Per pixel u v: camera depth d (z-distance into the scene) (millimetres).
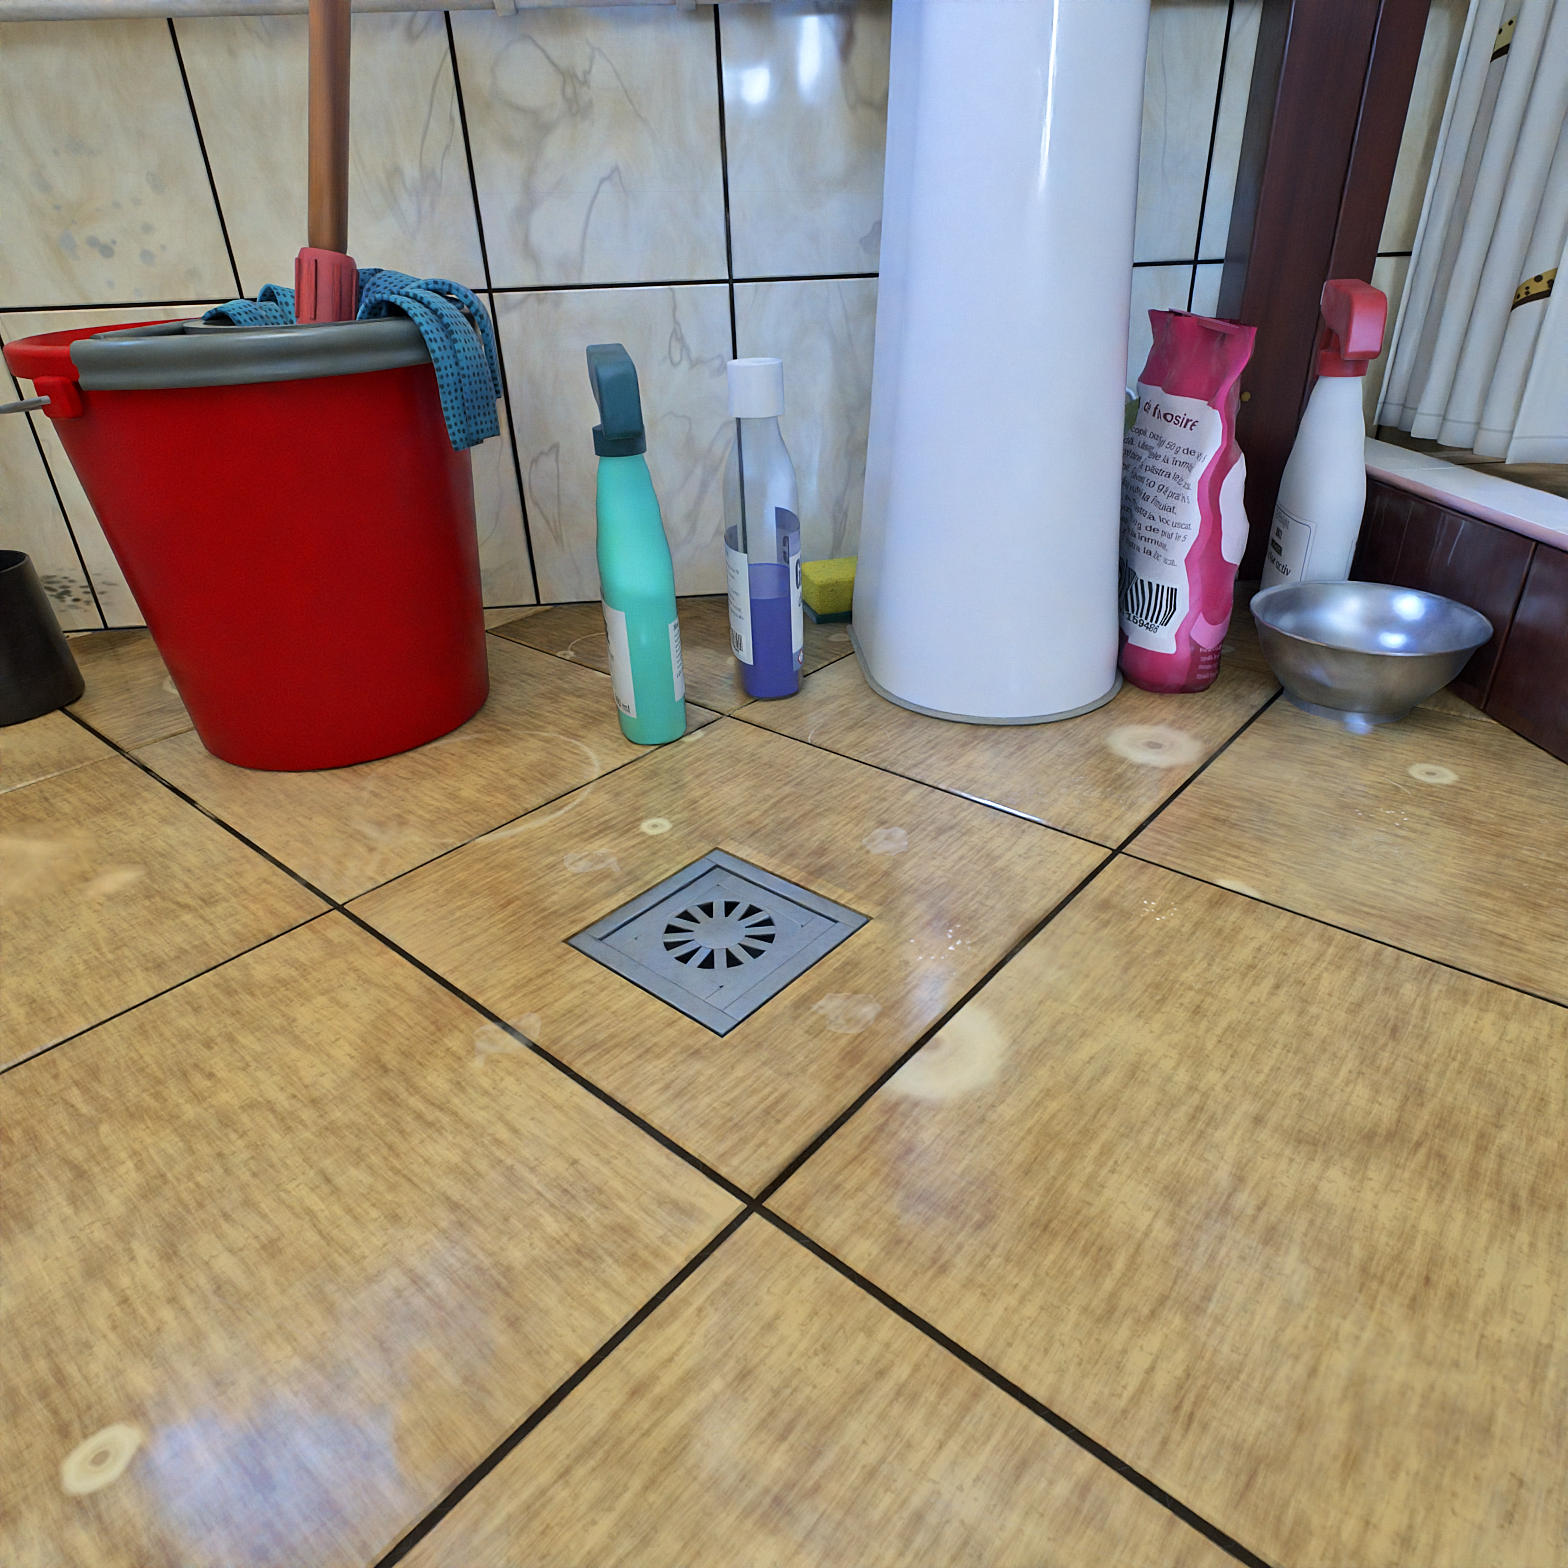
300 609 633
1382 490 804
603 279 859
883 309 753
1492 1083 416
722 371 901
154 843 618
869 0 783
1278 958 489
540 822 626
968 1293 342
